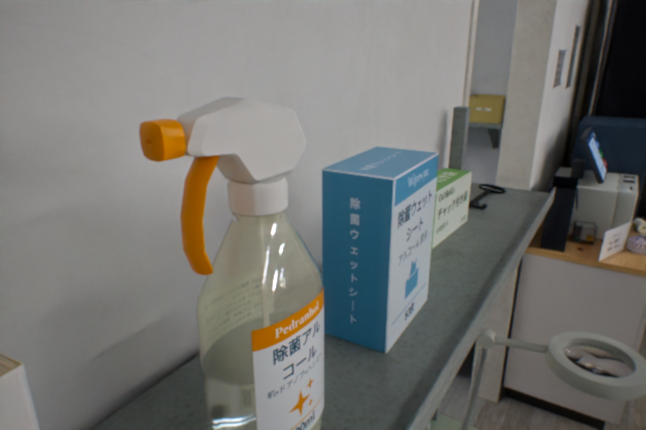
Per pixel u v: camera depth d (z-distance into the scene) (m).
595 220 2.141
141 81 0.327
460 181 0.652
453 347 0.410
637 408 2.290
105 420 0.330
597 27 2.947
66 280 0.306
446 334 0.429
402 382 0.367
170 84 0.348
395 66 0.670
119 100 0.315
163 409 0.340
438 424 1.096
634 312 1.925
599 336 0.836
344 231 0.385
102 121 0.308
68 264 0.305
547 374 2.199
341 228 0.386
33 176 0.277
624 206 2.064
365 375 0.375
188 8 0.350
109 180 0.320
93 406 0.341
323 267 0.407
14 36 0.256
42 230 0.287
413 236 0.411
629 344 1.970
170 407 0.342
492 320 2.215
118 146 0.321
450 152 0.903
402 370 0.381
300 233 0.535
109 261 0.331
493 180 2.670
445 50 0.833
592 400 2.120
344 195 0.375
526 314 2.171
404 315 0.427
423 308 0.472
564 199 1.962
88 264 0.317
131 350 0.361
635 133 2.300
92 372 0.335
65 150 0.291
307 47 0.484
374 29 0.598
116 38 0.306
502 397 2.365
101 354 0.339
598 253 2.013
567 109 2.754
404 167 0.382
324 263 0.405
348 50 0.554
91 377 0.335
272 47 0.438
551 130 2.295
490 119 2.368
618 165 2.376
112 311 0.340
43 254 0.290
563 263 2.020
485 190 0.837
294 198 0.513
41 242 0.288
